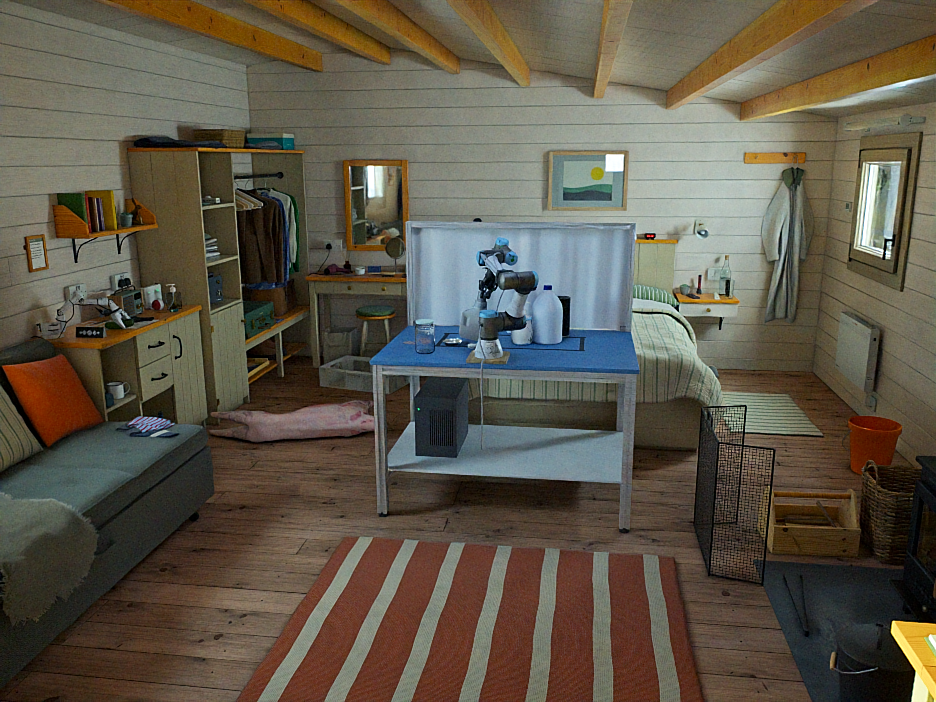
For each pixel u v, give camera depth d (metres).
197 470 3.757
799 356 6.352
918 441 4.359
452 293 4.338
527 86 6.176
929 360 4.251
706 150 6.094
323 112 6.450
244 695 2.538
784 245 6.036
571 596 3.108
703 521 3.445
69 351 3.954
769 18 2.691
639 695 2.534
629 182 6.231
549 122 6.213
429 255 4.325
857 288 5.389
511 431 4.305
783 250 6.042
